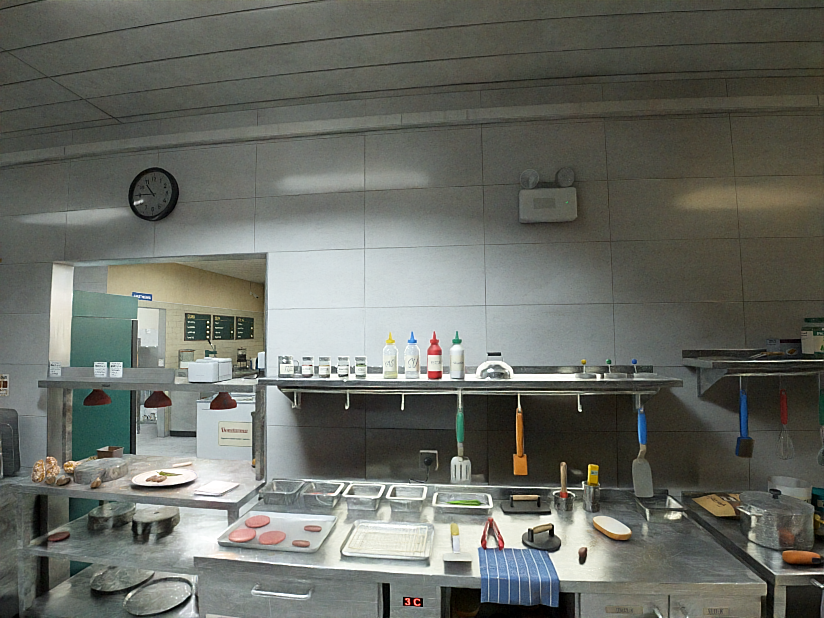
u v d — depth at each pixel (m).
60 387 2.151
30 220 2.341
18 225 2.350
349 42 1.696
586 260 1.944
